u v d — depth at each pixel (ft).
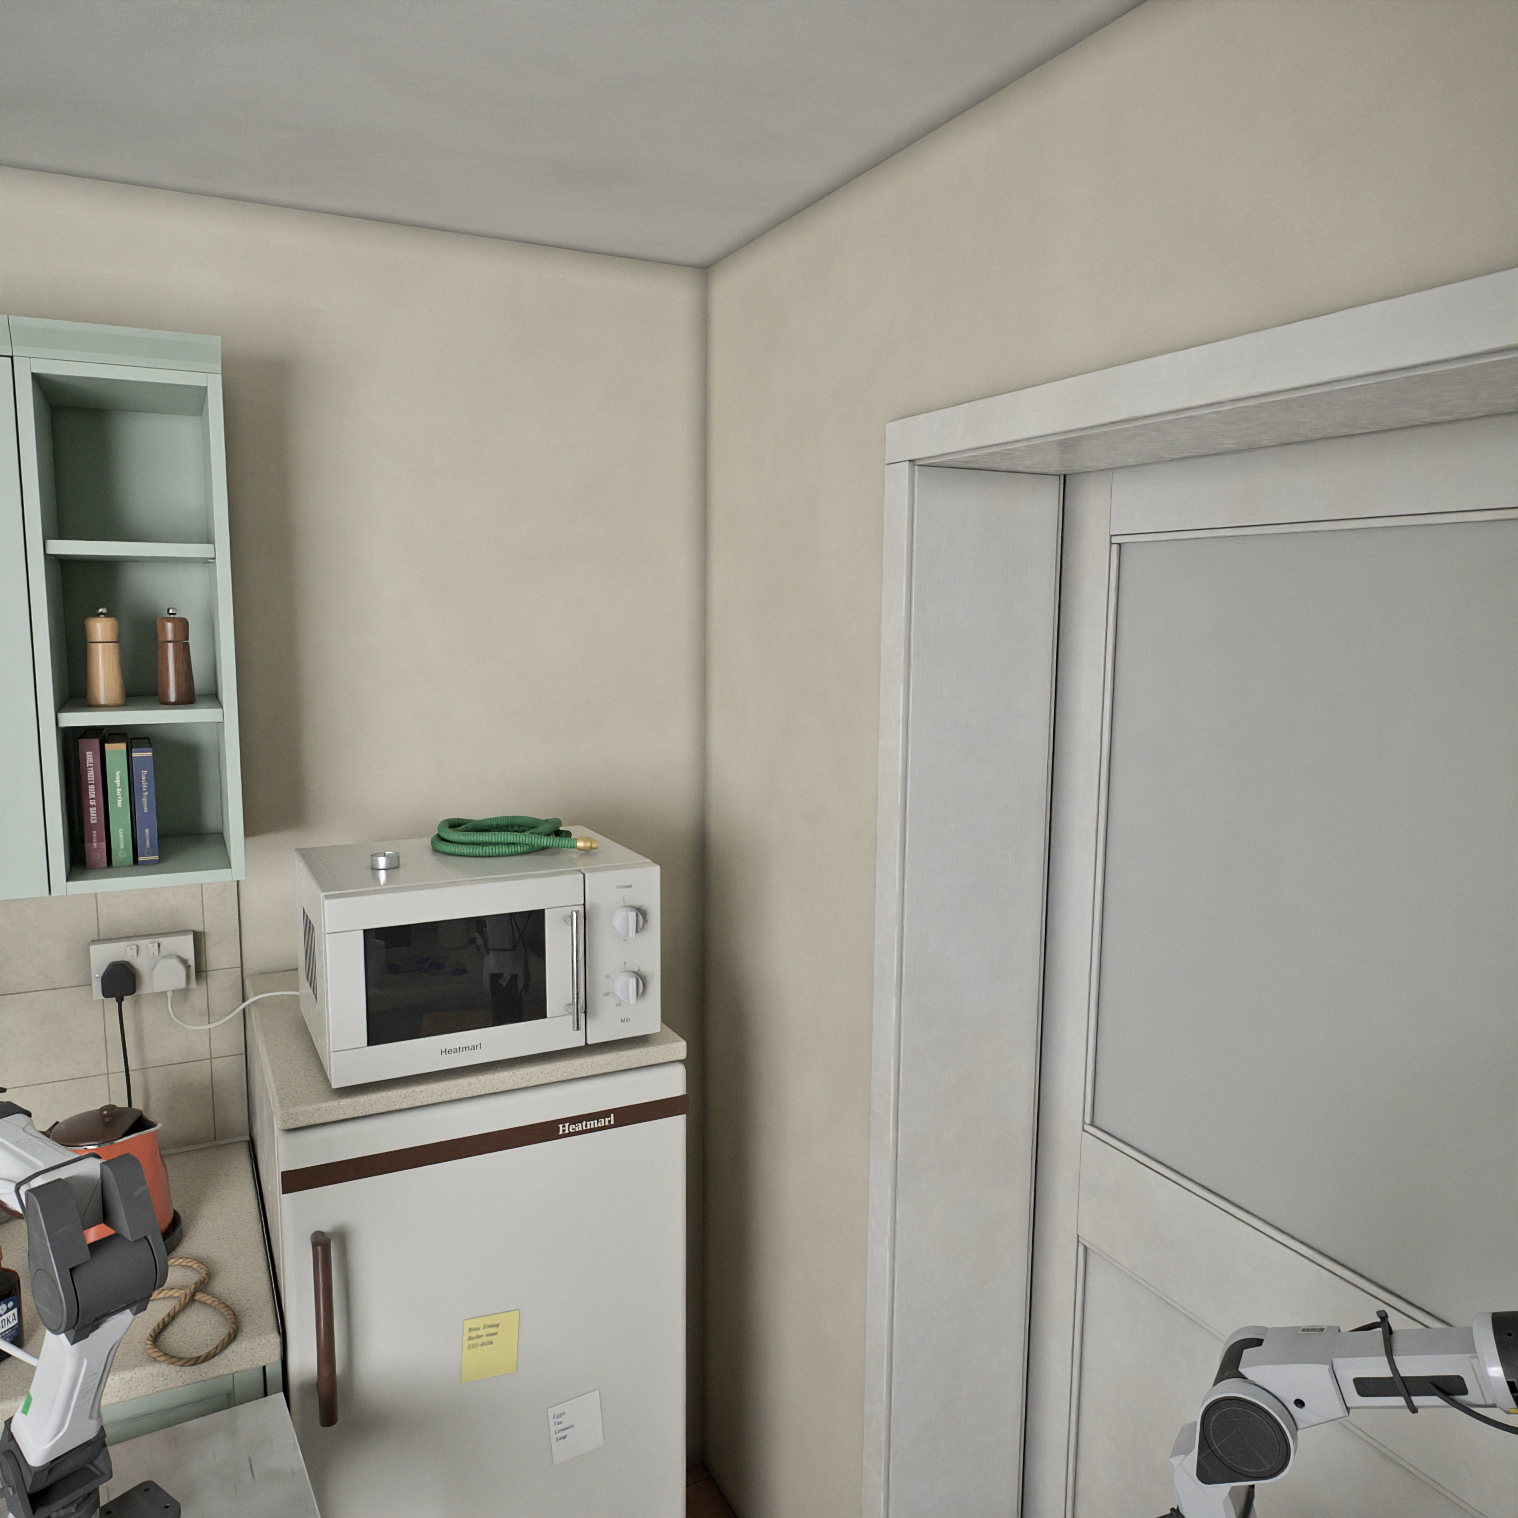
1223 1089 5.176
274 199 6.056
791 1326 6.933
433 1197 5.076
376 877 5.130
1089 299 4.322
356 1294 4.975
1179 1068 5.400
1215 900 5.163
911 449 5.304
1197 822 5.231
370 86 4.721
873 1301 5.983
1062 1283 6.128
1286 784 4.804
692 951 7.777
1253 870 4.972
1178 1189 5.372
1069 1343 6.102
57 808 5.149
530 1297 5.336
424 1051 5.022
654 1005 5.504
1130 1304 5.743
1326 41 3.413
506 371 6.789
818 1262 6.590
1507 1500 4.080
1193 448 4.721
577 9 4.096
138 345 5.037
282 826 6.540
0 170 5.618
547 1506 5.502
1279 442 4.532
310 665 6.505
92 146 5.369
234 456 6.212
